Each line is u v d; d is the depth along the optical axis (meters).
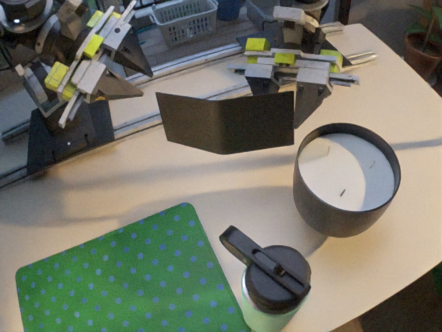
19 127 0.732
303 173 0.466
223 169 0.636
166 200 0.606
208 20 2.159
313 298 0.477
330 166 0.469
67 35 0.341
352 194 0.439
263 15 2.081
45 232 0.583
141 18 2.399
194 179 0.628
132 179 0.640
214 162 0.647
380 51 0.829
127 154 0.679
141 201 0.609
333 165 0.470
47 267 0.537
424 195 0.558
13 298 0.500
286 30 0.387
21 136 0.748
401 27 1.184
